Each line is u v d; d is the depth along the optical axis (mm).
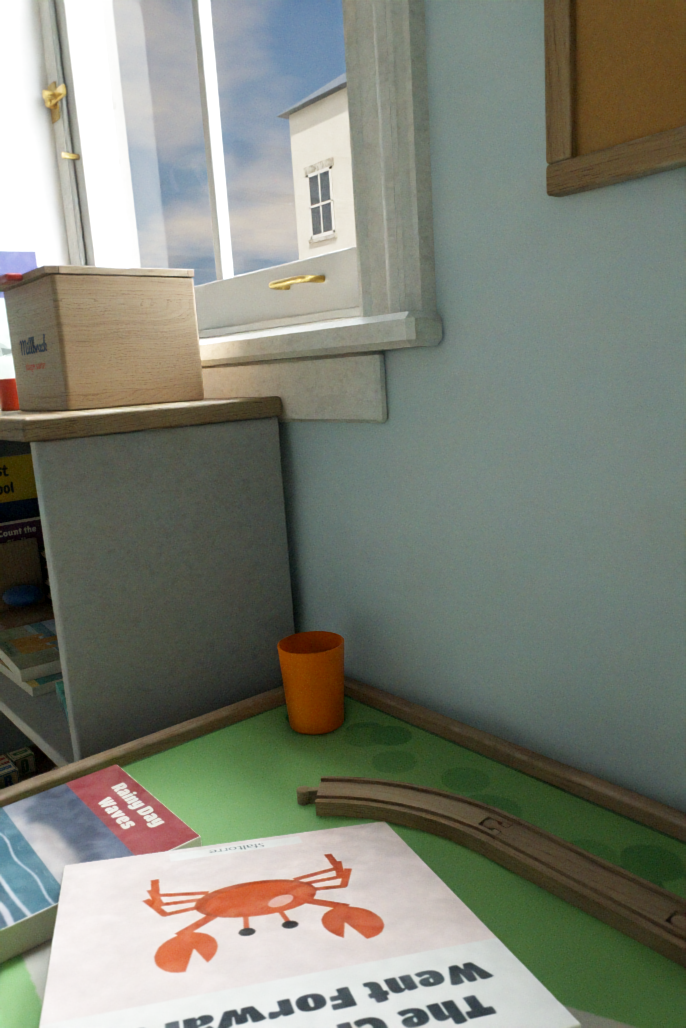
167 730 751
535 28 578
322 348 761
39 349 830
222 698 868
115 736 790
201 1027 333
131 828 575
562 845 542
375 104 697
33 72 1566
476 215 648
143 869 495
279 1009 344
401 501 777
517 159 609
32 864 539
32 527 1369
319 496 880
